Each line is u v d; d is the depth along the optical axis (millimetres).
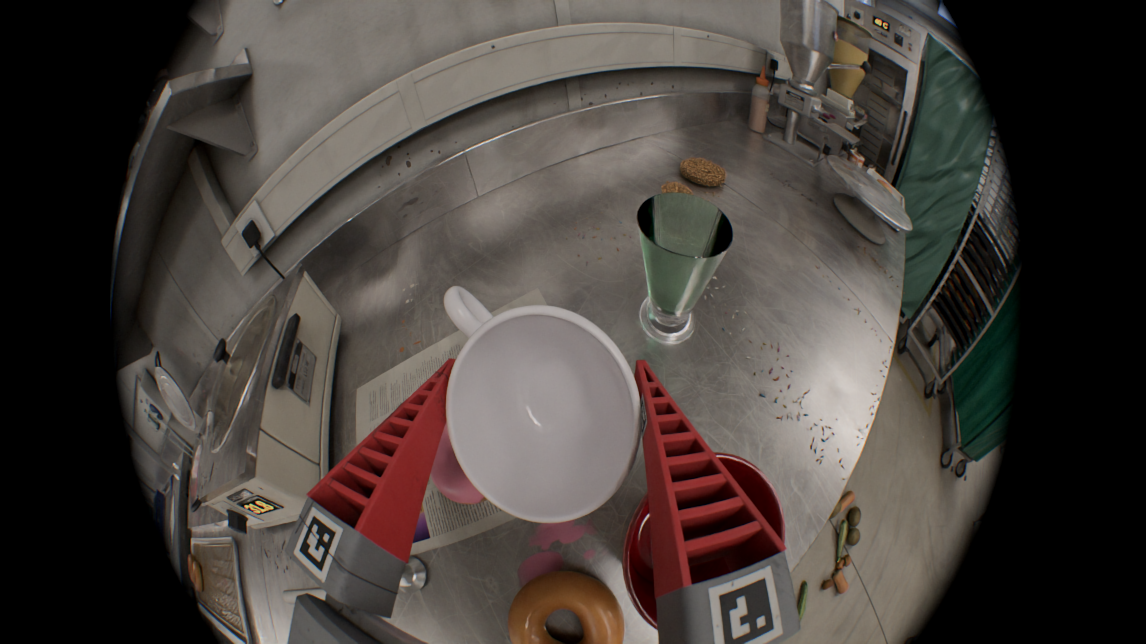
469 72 355
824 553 465
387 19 245
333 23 187
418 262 429
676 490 61
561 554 165
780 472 163
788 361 223
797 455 165
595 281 336
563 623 127
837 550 431
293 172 268
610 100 548
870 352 189
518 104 470
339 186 372
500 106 456
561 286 339
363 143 329
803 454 164
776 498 82
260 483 93
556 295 331
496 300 341
